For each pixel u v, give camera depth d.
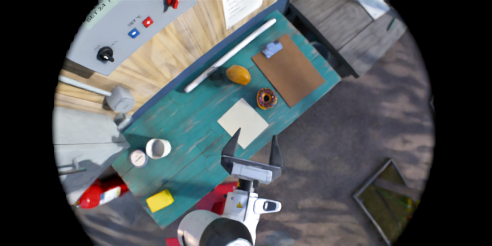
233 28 0.762
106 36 0.295
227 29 0.736
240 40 0.835
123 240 1.604
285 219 1.631
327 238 1.618
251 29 0.839
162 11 0.345
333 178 1.658
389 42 0.843
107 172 1.075
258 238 1.617
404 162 1.670
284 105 0.815
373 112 1.703
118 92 0.537
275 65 0.824
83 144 0.418
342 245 1.612
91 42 0.277
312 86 0.818
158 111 0.811
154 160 0.796
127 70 0.522
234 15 0.679
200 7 0.518
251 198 0.374
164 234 1.615
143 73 0.593
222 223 0.260
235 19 0.709
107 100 0.535
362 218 1.631
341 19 0.848
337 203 1.642
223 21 0.666
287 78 0.820
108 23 0.275
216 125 0.808
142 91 0.676
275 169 0.427
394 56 1.749
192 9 0.503
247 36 0.837
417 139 1.687
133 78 0.574
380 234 1.583
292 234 1.617
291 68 0.823
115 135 0.586
